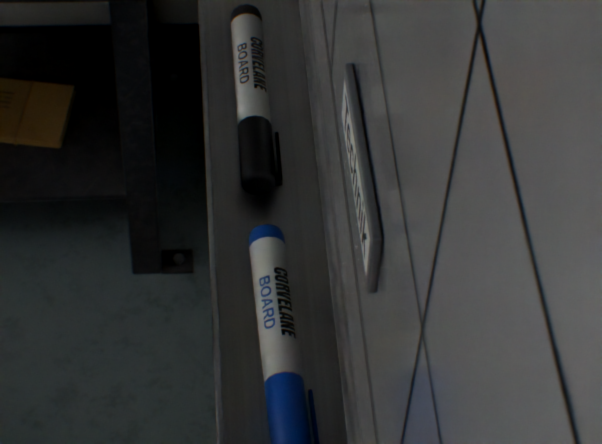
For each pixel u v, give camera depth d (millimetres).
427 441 466
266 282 704
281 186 771
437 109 428
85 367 1852
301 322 712
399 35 498
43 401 1816
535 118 309
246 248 742
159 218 2020
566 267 288
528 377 323
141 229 1878
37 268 1953
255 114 779
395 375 534
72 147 1934
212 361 1866
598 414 269
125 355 1866
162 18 2180
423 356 468
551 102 295
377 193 568
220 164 779
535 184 311
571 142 281
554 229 296
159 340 1884
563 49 285
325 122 768
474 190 376
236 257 737
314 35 816
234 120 801
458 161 397
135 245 1903
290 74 827
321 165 760
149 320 1904
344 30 665
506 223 340
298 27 854
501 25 339
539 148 306
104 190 1887
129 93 1683
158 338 1886
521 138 322
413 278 481
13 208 2021
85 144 1939
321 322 713
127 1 1574
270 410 661
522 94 320
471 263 383
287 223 754
